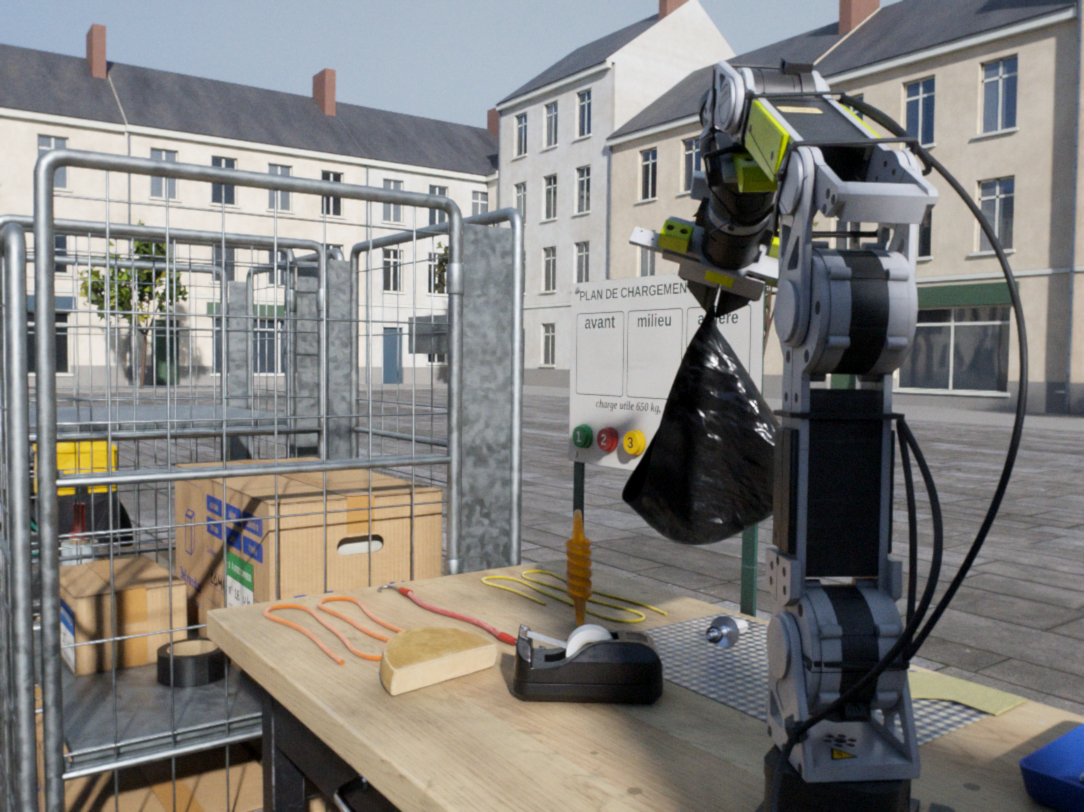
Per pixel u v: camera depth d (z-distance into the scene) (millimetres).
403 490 1576
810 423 606
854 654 580
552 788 724
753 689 947
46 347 1175
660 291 1365
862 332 574
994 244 605
